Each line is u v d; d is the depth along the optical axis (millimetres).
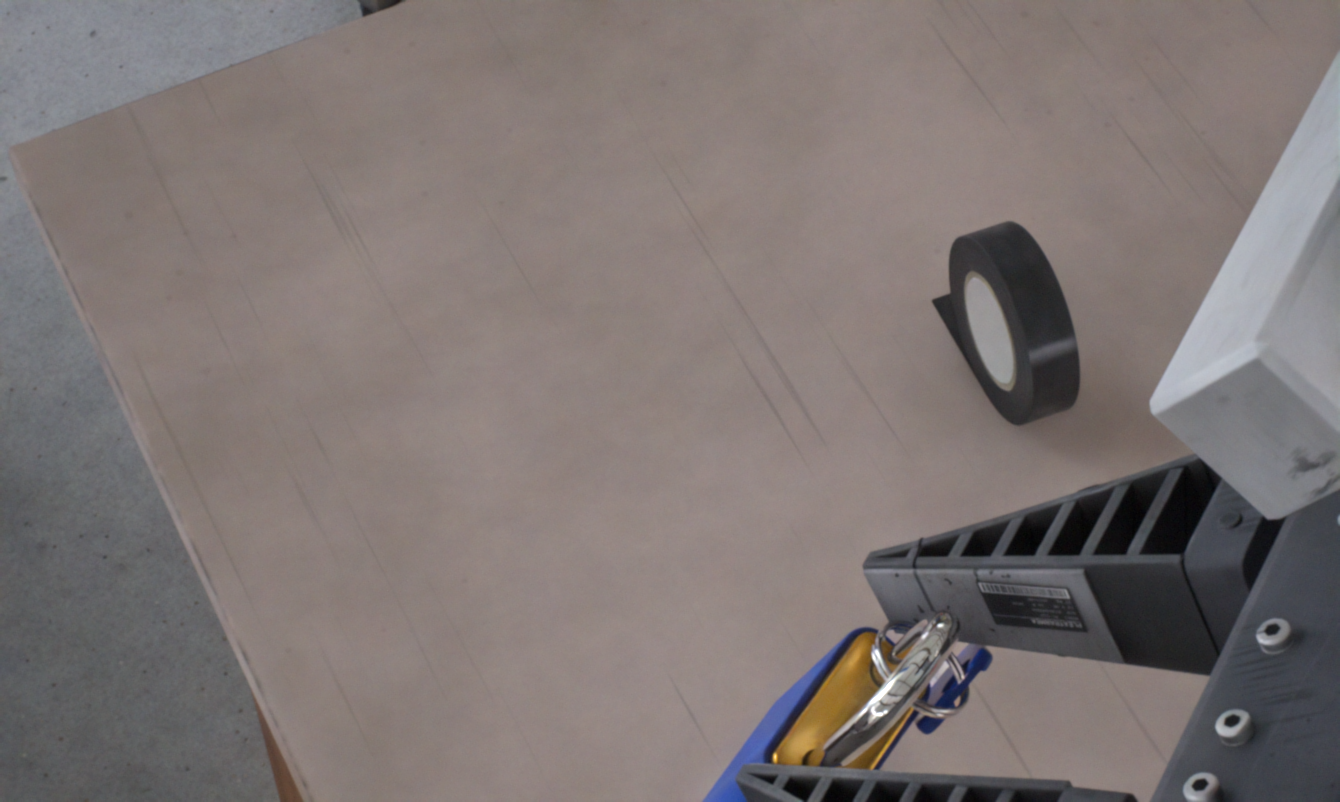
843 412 866
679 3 961
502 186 917
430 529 844
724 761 799
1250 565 527
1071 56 947
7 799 1685
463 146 927
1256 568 529
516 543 841
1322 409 380
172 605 1759
